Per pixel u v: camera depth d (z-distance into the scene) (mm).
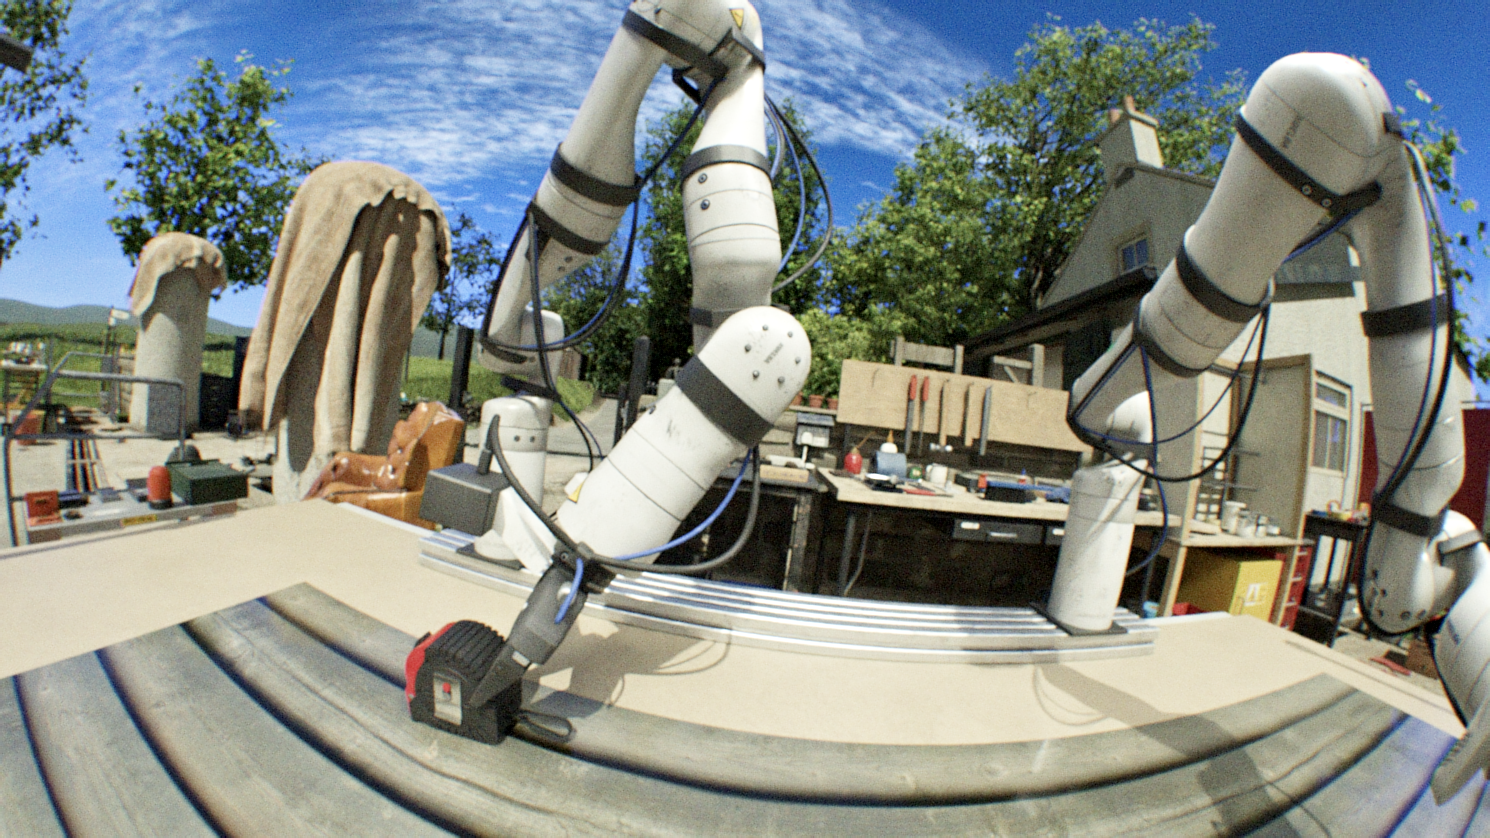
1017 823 187
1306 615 1126
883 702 349
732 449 270
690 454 261
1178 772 182
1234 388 1528
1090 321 2438
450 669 237
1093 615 394
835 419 1936
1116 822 161
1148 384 294
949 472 1869
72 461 1297
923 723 314
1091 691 329
